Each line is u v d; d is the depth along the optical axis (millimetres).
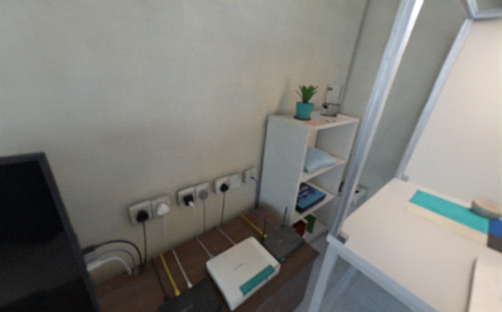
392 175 1533
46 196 439
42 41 554
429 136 1027
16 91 556
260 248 924
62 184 692
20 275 462
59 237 482
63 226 479
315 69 1350
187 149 951
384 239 700
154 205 905
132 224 907
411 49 1313
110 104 696
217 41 858
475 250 688
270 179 1294
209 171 1082
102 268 891
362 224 764
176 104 842
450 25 1167
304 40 1187
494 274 584
